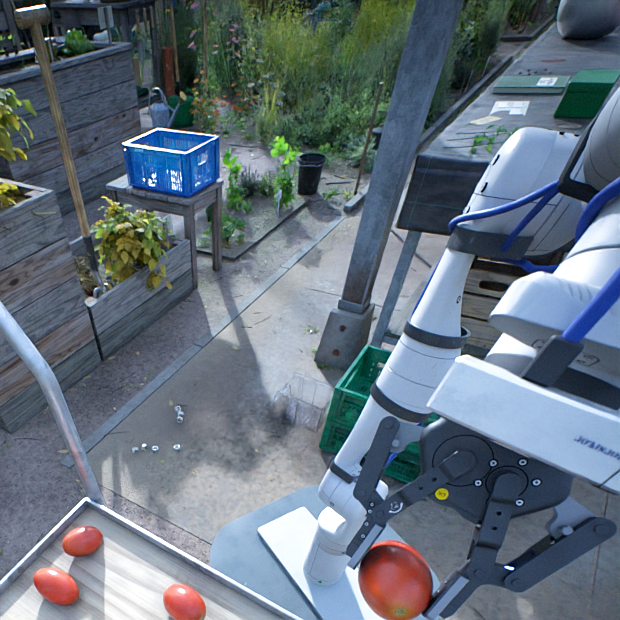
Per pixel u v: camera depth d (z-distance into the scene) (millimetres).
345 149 3654
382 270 2427
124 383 1917
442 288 483
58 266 1586
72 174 1557
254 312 2230
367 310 1724
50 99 1401
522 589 240
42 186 2967
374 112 2764
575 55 1716
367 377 1579
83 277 2154
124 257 1801
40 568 645
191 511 1465
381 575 273
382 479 1505
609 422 159
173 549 632
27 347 477
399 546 287
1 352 1545
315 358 1935
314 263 2528
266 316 2200
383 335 1640
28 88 2656
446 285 479
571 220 399
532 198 365
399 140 1292
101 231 1775
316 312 2199
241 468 1571
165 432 1710
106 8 2939
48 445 1699
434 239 2619
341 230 2784
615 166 288
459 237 456
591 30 1823
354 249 1561
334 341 1830
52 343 1719
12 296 1485
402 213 1290
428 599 267
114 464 1618
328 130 3757
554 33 1992
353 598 913
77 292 1712
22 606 608
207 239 2700
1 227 1354
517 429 176
